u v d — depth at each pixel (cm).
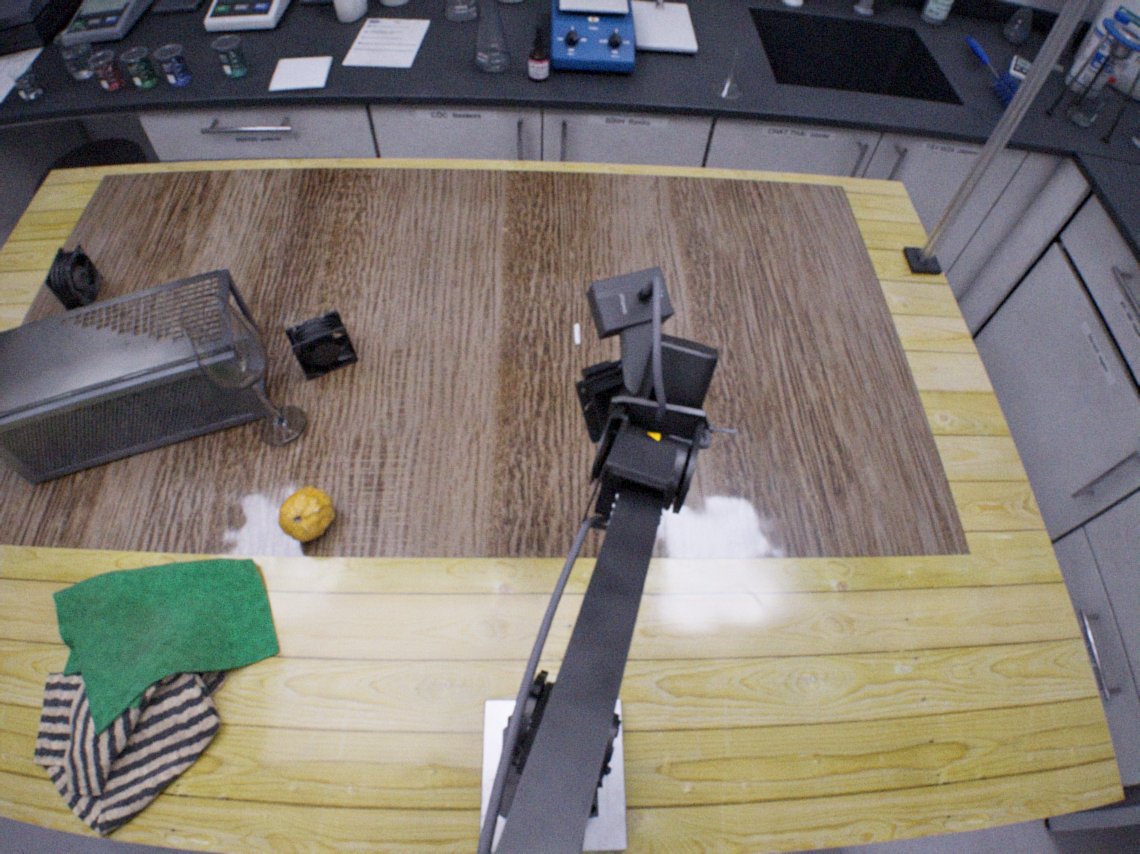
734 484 88.8
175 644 68.1
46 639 71.9
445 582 79.4
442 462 88.0
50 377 75.6
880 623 79.7
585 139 135.7
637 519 42.1
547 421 92.4
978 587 82.7
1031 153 135.4
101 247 106.0
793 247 114.3
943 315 108.2
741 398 96.4
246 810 64.7
